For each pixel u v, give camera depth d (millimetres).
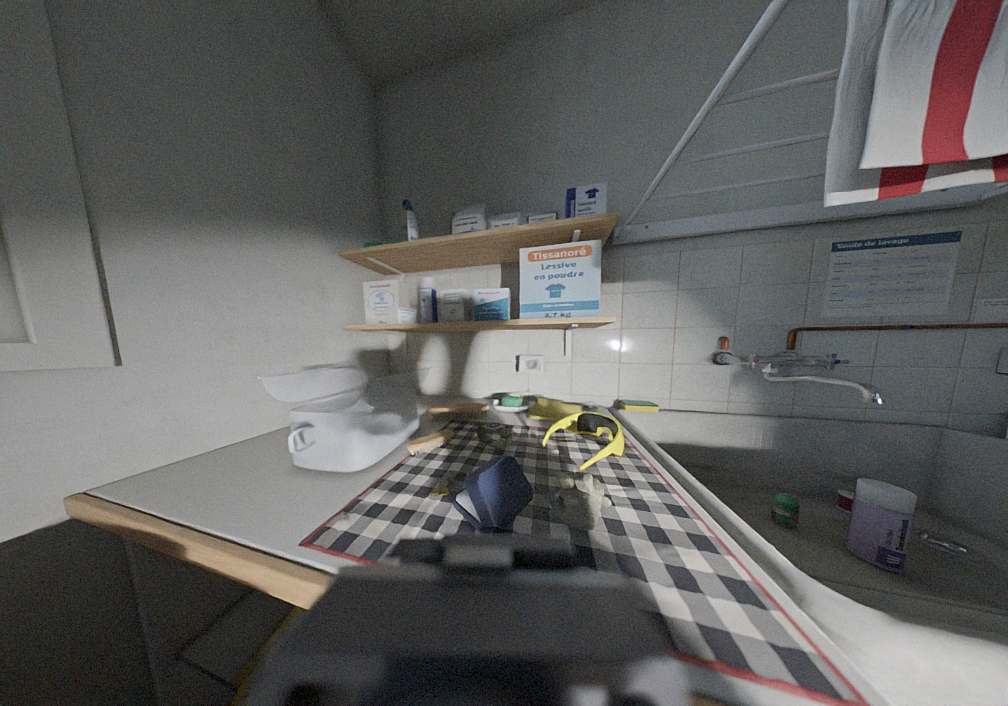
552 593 61
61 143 268
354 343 698
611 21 580
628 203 612
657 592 165
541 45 625
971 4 151
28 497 257
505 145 677
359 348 718
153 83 337
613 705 53
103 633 302
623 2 569
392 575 65
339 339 647
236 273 429
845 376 532
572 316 530
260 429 468
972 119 158
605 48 589
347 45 661
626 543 205
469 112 693
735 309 571
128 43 316
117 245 309
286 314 513
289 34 514
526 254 542
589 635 51
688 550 198
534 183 667
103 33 298
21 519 254
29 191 252
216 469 335
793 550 400
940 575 356
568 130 630
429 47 666
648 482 296
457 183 726
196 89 378
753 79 524
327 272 609
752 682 121
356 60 696
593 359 670
